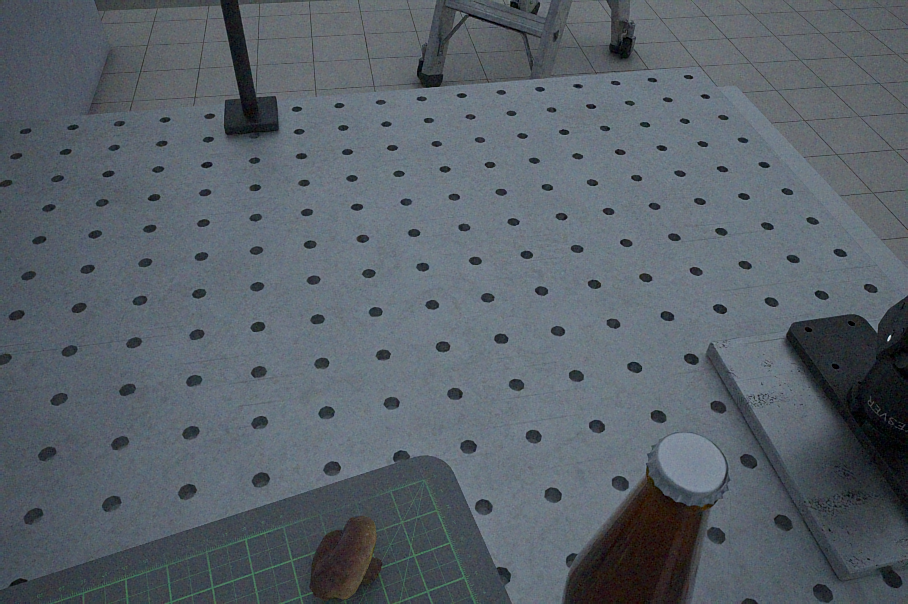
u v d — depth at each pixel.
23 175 0.759
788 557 0.484
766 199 0.762
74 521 0.489
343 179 0.768
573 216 0.734
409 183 0.766
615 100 0.897
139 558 0.470
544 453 0.536
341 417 0.554
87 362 0.586
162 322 0.618
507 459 0.532
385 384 0.577
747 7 3.020
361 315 0.630
